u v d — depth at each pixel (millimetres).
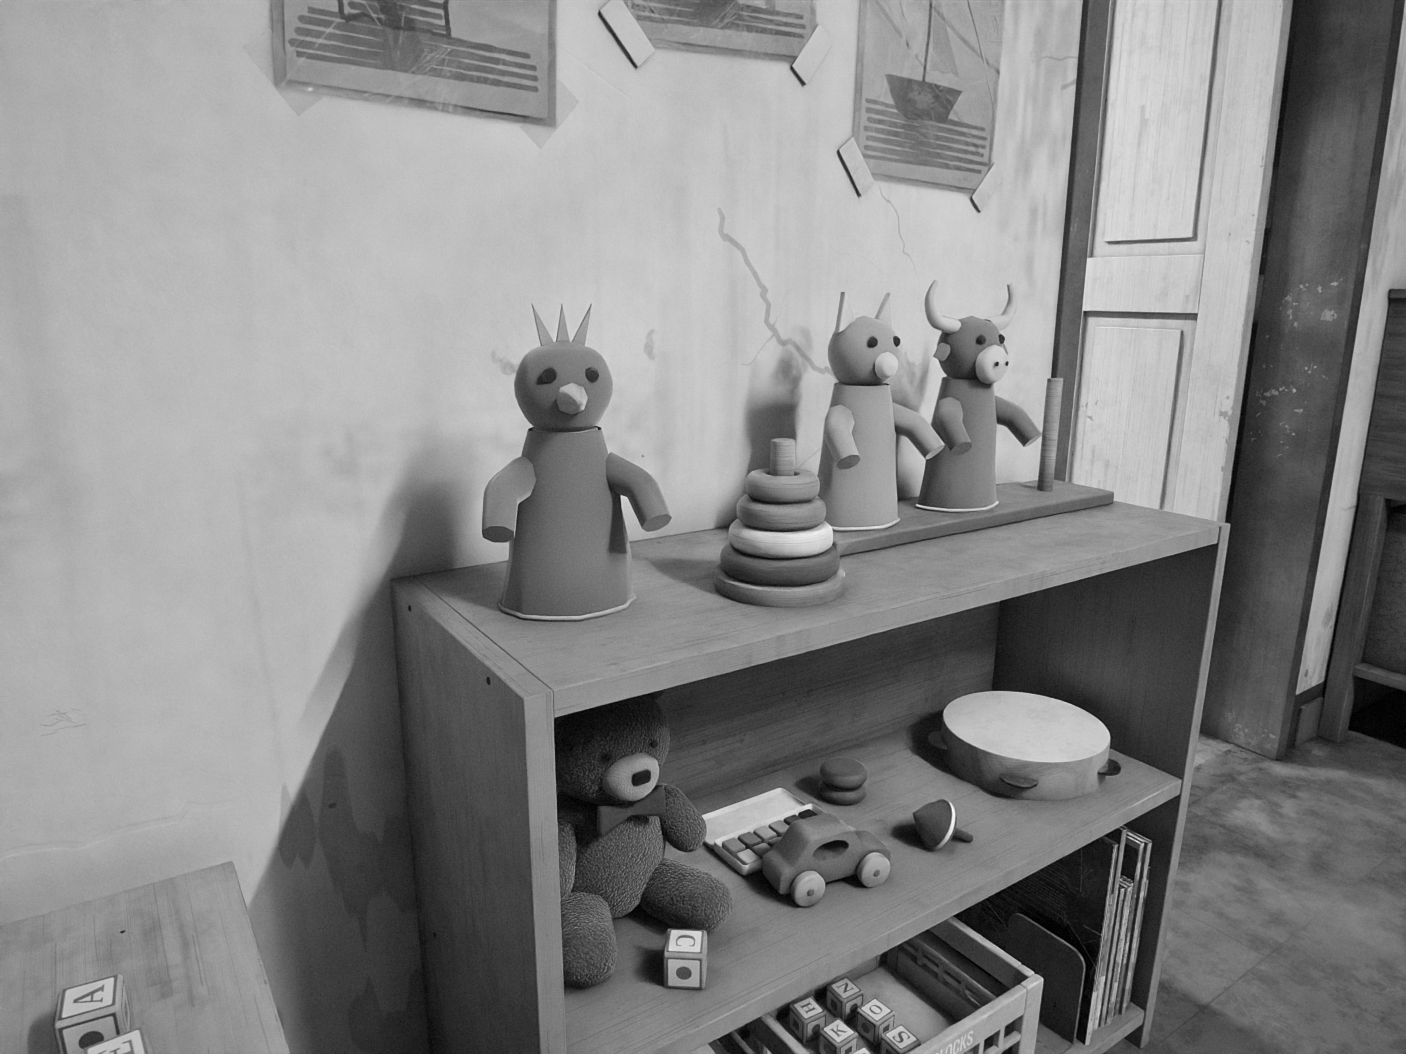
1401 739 2020
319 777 794
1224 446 1894
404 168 733
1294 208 1763
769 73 904
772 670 1060
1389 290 1810
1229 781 1843
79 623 669
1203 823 1692
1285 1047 1171
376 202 726
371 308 741
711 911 784
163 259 653
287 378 716
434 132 740
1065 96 1154
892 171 1015
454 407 796
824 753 1137
